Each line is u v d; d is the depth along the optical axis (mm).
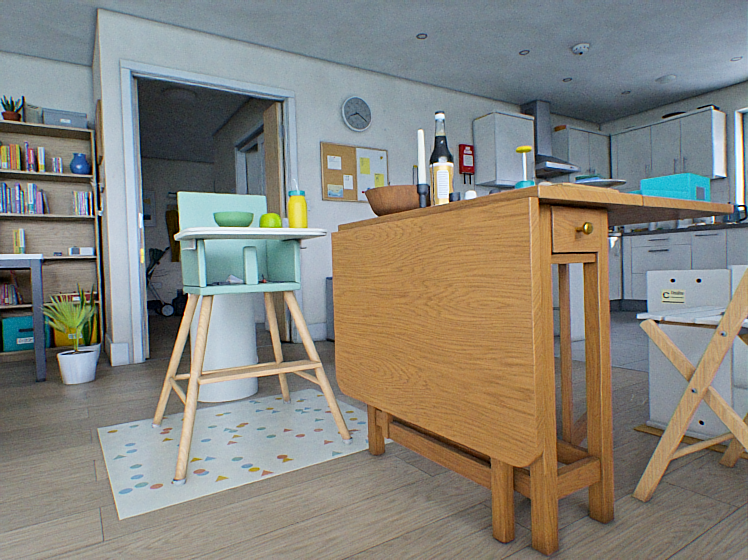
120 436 1787
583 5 3340
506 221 919
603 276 1082
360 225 1433
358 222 1442
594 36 3807
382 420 1413
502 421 949
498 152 4776
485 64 4270
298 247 1680
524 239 885
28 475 1467
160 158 7278
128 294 3268
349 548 1027
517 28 3635
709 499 1183
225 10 3249
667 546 996
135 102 3389
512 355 920
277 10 3271
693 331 1579
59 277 3896
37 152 3816
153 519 1177
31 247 3795
